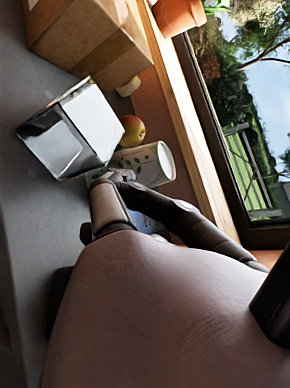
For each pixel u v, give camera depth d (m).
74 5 0.213
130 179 0.162
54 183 0.231
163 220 0.123
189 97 0.547
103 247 0.060
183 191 0.432
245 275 0.057
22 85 0.235
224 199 0.511
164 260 0.055
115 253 0.056
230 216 0.508
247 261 0.083
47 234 0.204
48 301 0.185
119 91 0.425
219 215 0.394
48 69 0.281
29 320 0.168
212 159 0.552
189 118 0.445
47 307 0.183
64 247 0.216
